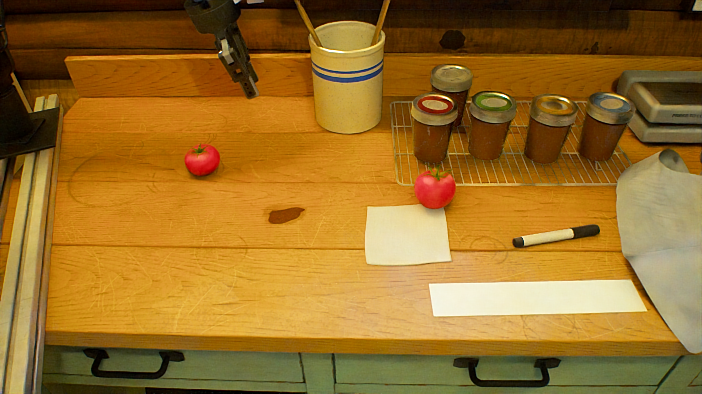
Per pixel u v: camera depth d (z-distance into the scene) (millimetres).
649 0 937
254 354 689
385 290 654
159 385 760
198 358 702
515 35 981
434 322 615
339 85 863
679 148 883
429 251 703
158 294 654
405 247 710
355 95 876
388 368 703
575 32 972
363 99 887
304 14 780
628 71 933
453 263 687
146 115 996
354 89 868
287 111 996
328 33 917
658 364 680
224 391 1058
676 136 863
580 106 996
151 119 984
